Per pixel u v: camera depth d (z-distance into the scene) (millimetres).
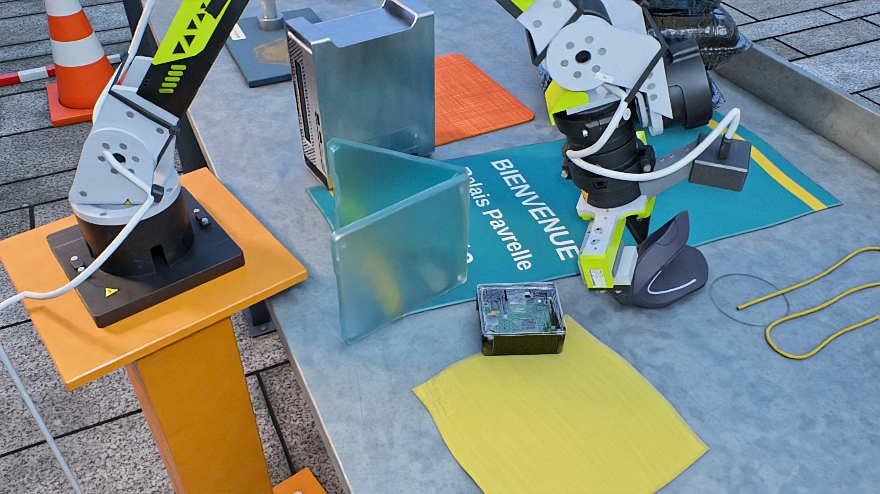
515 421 593
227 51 1116
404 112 829
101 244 647
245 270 700
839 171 880
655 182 618
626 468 560
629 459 566
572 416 597
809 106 950
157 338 631
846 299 708
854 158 902
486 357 645
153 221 645
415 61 798
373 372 632
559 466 561
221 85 1032
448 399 609
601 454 570
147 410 825
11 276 690
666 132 943
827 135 937
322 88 751
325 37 725
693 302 703
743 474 558
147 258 661
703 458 569
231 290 678
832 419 598
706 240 773
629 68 544
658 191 623
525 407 604
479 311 652
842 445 579
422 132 860
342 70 753
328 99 763
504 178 859
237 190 837
